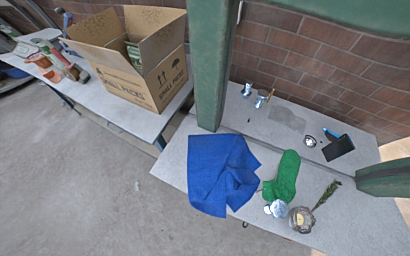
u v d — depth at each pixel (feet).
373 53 1.555
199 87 1.423
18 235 3.102
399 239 1.322
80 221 3.297
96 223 3.312
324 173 1.744
